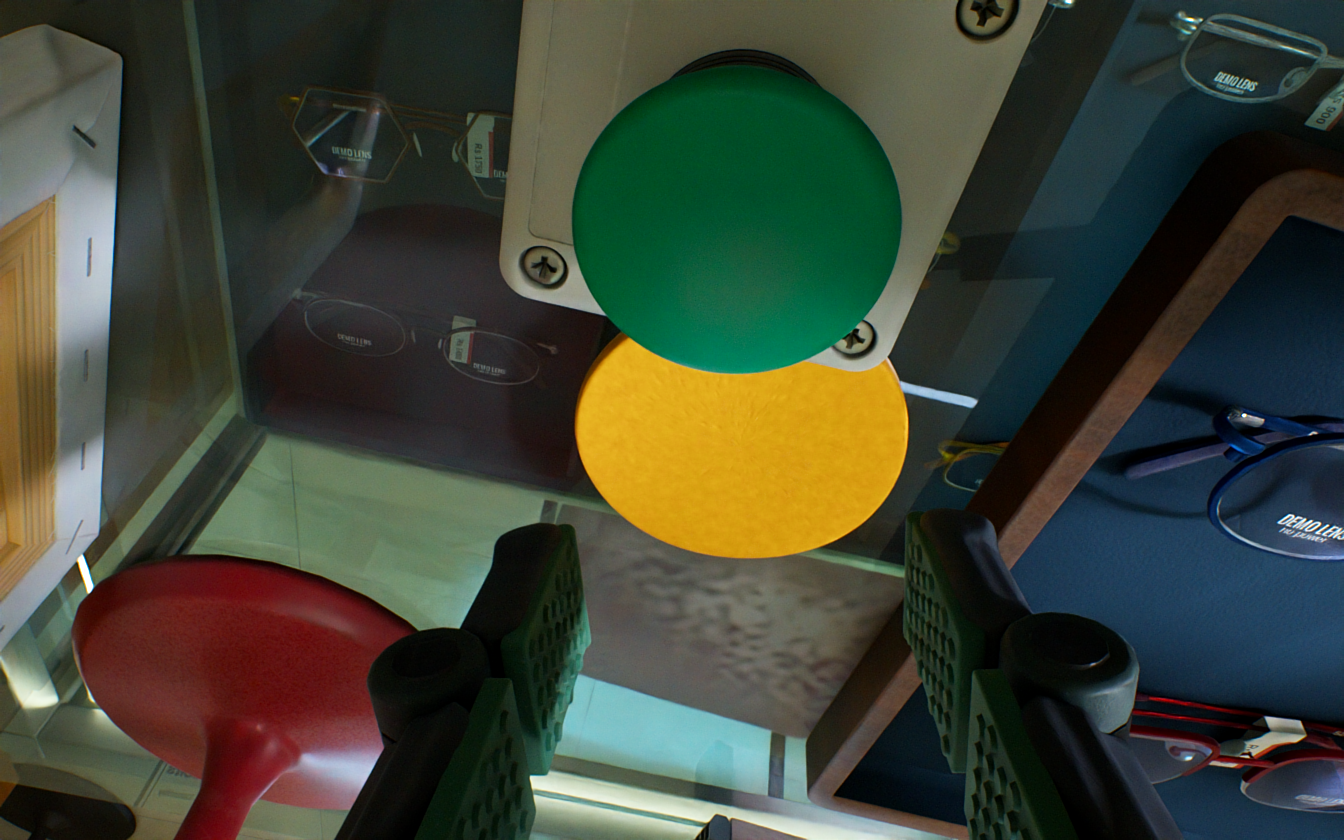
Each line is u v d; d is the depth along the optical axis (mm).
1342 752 234
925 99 115
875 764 285
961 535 135
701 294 104
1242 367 182
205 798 263
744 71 90
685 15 112
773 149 93
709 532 219
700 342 109
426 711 112
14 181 152
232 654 264
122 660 275
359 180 390
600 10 113
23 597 225
